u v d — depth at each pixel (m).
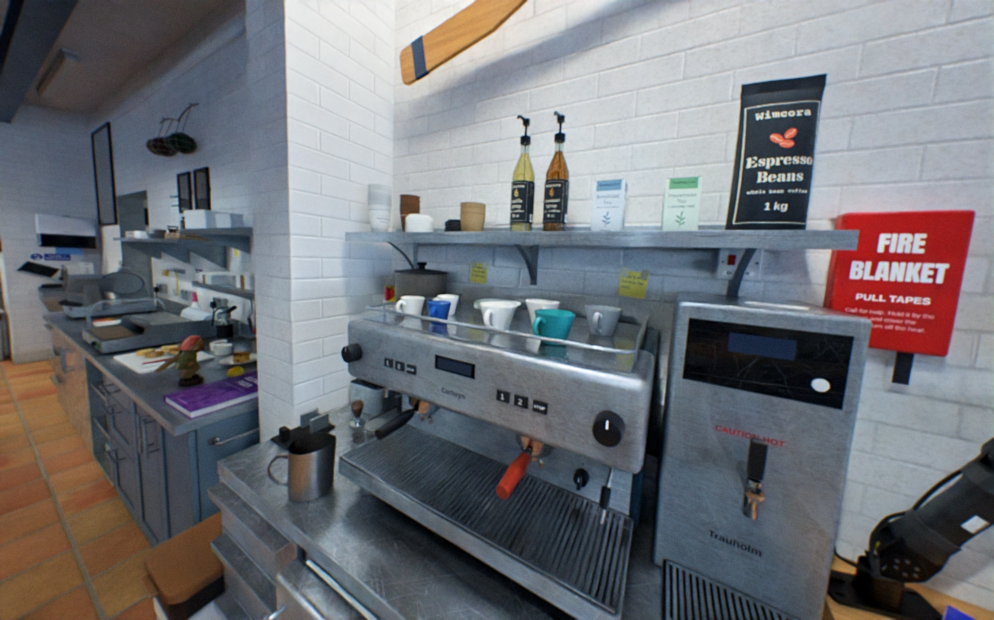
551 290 1.034
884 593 0.604
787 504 0.524
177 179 2.551
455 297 0.871
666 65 0.832
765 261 0.757
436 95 1.216
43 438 2.330
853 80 0.666
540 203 1.033
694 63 0.801
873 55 0.649
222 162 2.170
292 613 0.615
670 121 0.836
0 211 3.495
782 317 0.512
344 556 0.627
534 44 1.008
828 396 0.490
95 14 2.134
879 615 0.600
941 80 0.608
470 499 0.658
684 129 0.821
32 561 1.440
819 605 0.513
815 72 0.693
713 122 0.790
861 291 0.652
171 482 1.237
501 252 1.118
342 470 0.765
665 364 0.880
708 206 0.806
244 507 0.796
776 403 0.523
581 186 0.963
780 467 0.526
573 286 0.996
